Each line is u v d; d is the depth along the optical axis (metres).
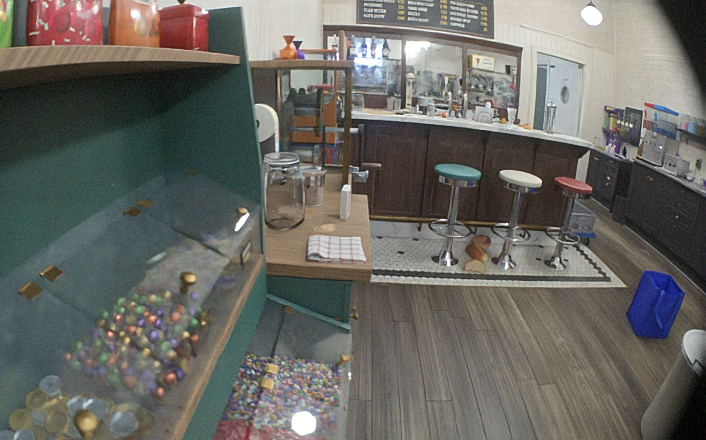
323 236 1.009
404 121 2.669
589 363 1.605
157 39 0.515
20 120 0.375
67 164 0.490
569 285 2.404
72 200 0.511
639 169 3.175
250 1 1.360
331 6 4.430
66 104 0.465
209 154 0.800
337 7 4.426
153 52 0.384
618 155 3.909
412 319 2.158
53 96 0.432
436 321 2.128
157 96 0.747
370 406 1.551
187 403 0.458
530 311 2.147
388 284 2.542
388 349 1.916
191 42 0.603
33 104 0.394
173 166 0.822
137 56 0.352
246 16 1.340
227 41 0.699
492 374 1.669
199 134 0.785
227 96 0.746
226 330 0.616
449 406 1.509
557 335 1.884
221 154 0.797
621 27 3.460
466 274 2.639
